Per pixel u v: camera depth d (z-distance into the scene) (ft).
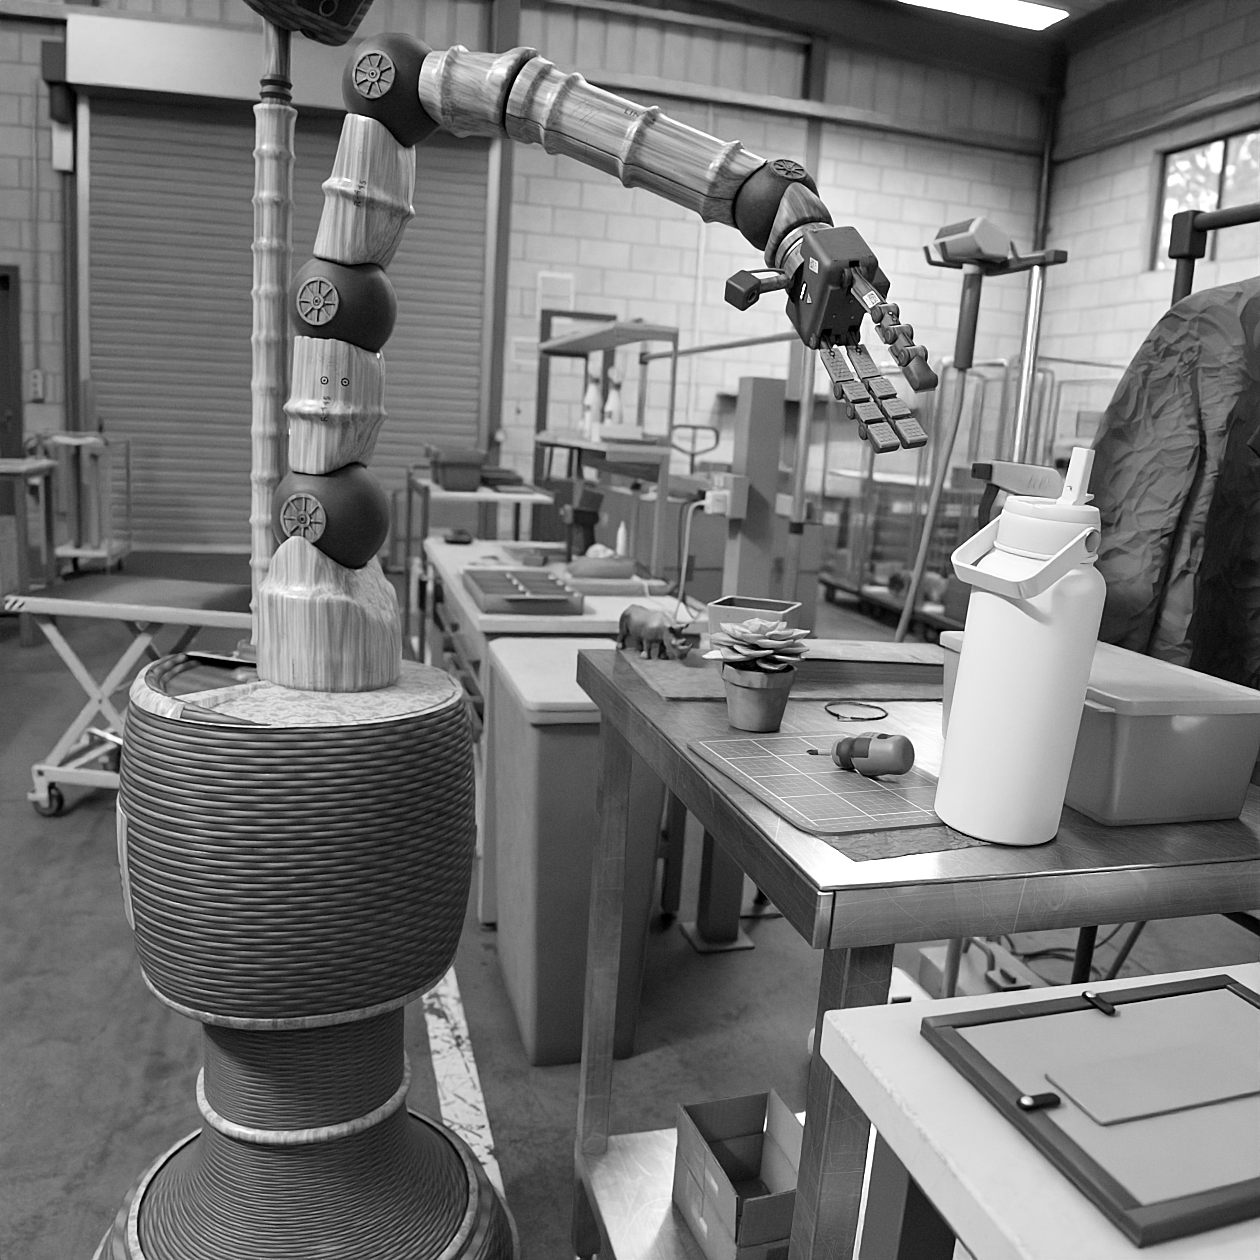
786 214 3.162
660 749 3.335
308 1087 3.919
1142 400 3.828
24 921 7.887
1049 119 31.465
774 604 4.056
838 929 2.274
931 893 2.317
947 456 5.775
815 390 31.771
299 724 3.484
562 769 6.123
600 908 4.566
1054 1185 1.584
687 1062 6.705
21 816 9.867
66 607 9.416
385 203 3.547
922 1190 1.885
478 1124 5.970
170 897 3.523
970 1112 1.760
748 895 9.170
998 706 2.460
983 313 32.666
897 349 2.803
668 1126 6.060
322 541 3.725
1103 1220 1.510
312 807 3.484
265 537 4.371
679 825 8.536
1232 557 4.005
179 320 26.871
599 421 10.480
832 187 30.682
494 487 13.890
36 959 7.362
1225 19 25.446
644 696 3.744
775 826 2.573
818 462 32.248
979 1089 1.812
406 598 15.603
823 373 31.730
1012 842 2.516
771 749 3.163
